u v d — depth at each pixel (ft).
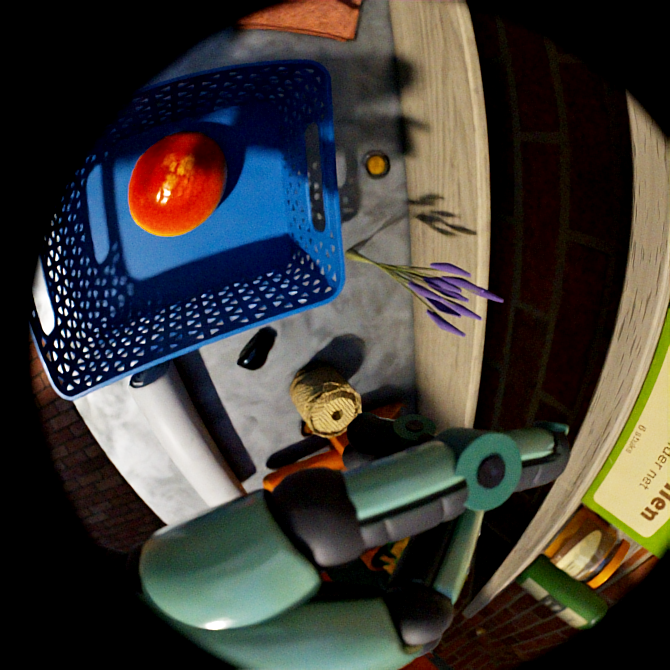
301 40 0.714
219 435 1.216
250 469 1.375
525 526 1.614
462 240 1.111
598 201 0.813
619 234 0.793
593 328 1.014
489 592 0.953
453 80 0.793
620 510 0.584
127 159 0.603
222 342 1.087
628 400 0.373
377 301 1.410
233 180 0.861
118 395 0.886
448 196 1.079
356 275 1.299
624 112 0.542
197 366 1.059
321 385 1.216
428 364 1.588
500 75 0.850
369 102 0.988
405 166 1.202
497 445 0.168
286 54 0.725
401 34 0.819
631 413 0.522
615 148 0.656
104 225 0.648
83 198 0.552
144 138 0.606
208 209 0.757
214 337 0.704
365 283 1.338
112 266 0.721
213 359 1.089
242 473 1.357
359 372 1.515
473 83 0.752
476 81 0.753
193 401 1.095
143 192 0.589
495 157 1.098
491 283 1.403
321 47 0.768
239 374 1.175
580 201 0.876
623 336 0.358
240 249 0.978
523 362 1.388
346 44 0.803
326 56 0.801
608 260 0.874
